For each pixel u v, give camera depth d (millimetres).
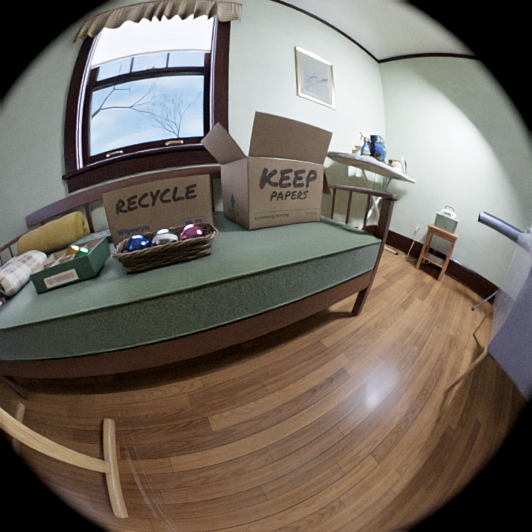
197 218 538
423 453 166
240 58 610
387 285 1072
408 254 1521
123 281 321
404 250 1624
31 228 489
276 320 522
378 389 464
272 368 612
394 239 1726
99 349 300
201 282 359
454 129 590
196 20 308
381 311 847
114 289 300
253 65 667
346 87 943
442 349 516
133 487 138
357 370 560
